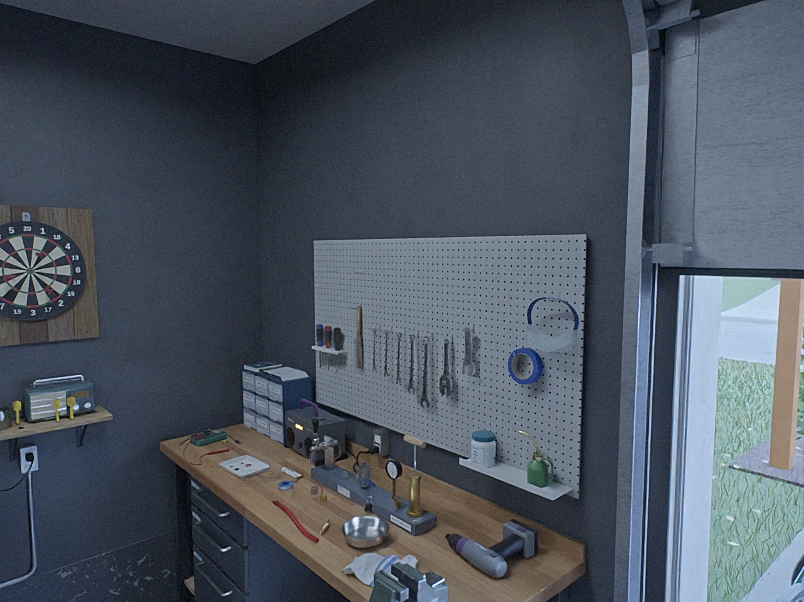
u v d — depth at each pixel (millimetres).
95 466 2611
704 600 1635
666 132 1325
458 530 1835
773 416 4705
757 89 1181
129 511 2726
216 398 2975
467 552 1625
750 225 1222
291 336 2887
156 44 2653
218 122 2874
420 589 1345
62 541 2545
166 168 2722
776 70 1152
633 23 1279
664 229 1356
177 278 2794
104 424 2623
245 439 2715
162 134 2699
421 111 2064
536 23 1676
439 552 1703
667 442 1465
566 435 1665
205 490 2333
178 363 2828
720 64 1226
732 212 1244
